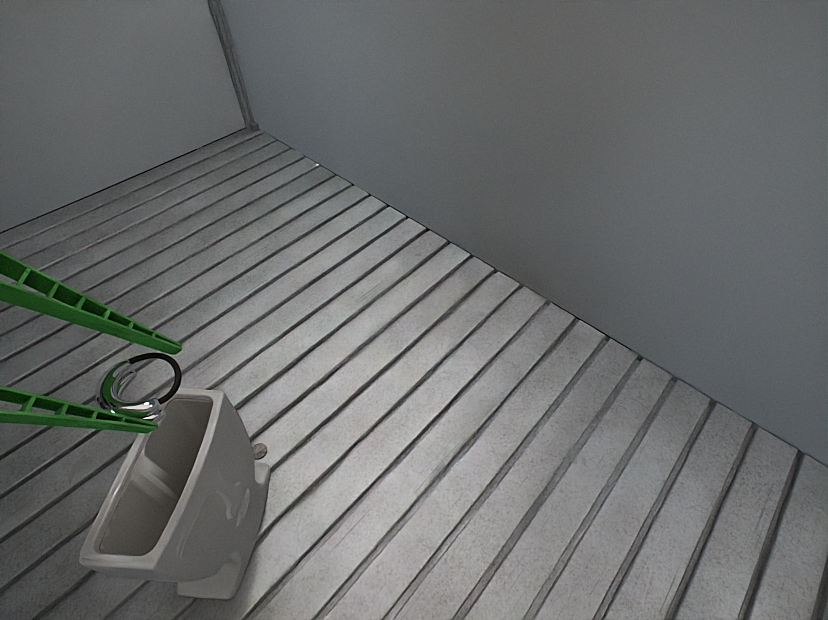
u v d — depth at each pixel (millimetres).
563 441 649
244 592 528
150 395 703
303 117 1039
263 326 783
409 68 737
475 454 636
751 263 542
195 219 971
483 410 680
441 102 732
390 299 824
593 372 724
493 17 589
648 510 588
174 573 392
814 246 489
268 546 559
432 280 855
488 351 750
